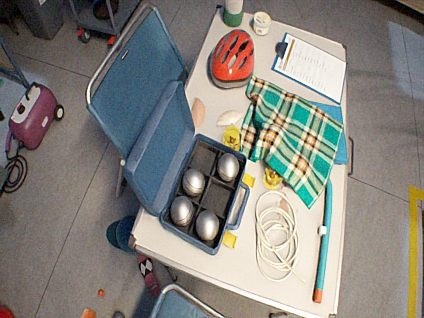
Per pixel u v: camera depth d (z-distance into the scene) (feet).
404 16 7.973
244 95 3.370
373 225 4.986
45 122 5.676
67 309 4.387
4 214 5.108
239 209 2.766
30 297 4.433
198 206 2.698
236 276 2.492
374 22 7.694
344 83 3.479
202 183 2.662
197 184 2.623
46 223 5.054
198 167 2.932
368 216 5.069
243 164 2.847
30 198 5.274
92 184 5.419
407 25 7.762
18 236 4.919
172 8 7.743
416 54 7.159
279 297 2.400
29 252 4.792
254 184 2.878
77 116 6.145
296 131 3.096
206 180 2.870
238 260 2.554
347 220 5.052
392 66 6.872
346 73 3.553
